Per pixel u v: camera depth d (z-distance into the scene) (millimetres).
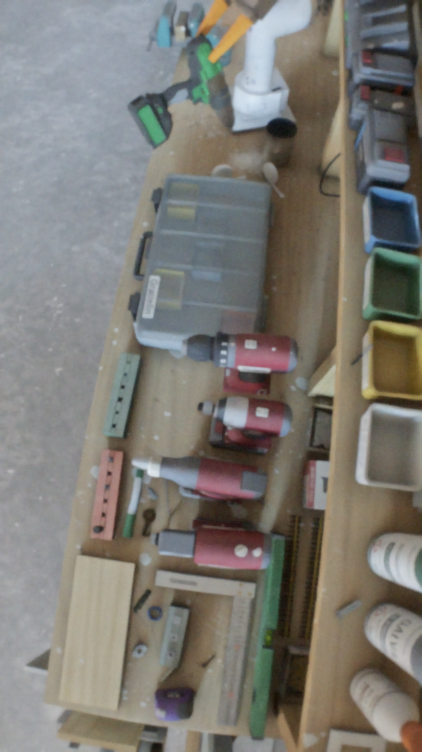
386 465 599
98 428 891
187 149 1093
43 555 1616
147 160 2131
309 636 784
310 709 513
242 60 1202
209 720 743
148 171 1070
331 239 1026
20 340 1852
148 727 1215
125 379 885
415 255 698
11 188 2077
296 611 803
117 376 886
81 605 780
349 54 788
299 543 839
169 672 759
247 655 779
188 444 887
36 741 1421
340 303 678
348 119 772
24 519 1651
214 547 623
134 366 893
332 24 1120
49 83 2296
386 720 418
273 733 738
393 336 637
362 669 528
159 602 803
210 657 776
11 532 1635
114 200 2058
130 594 789
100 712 741
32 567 1602
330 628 543
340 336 656
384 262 666
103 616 776
